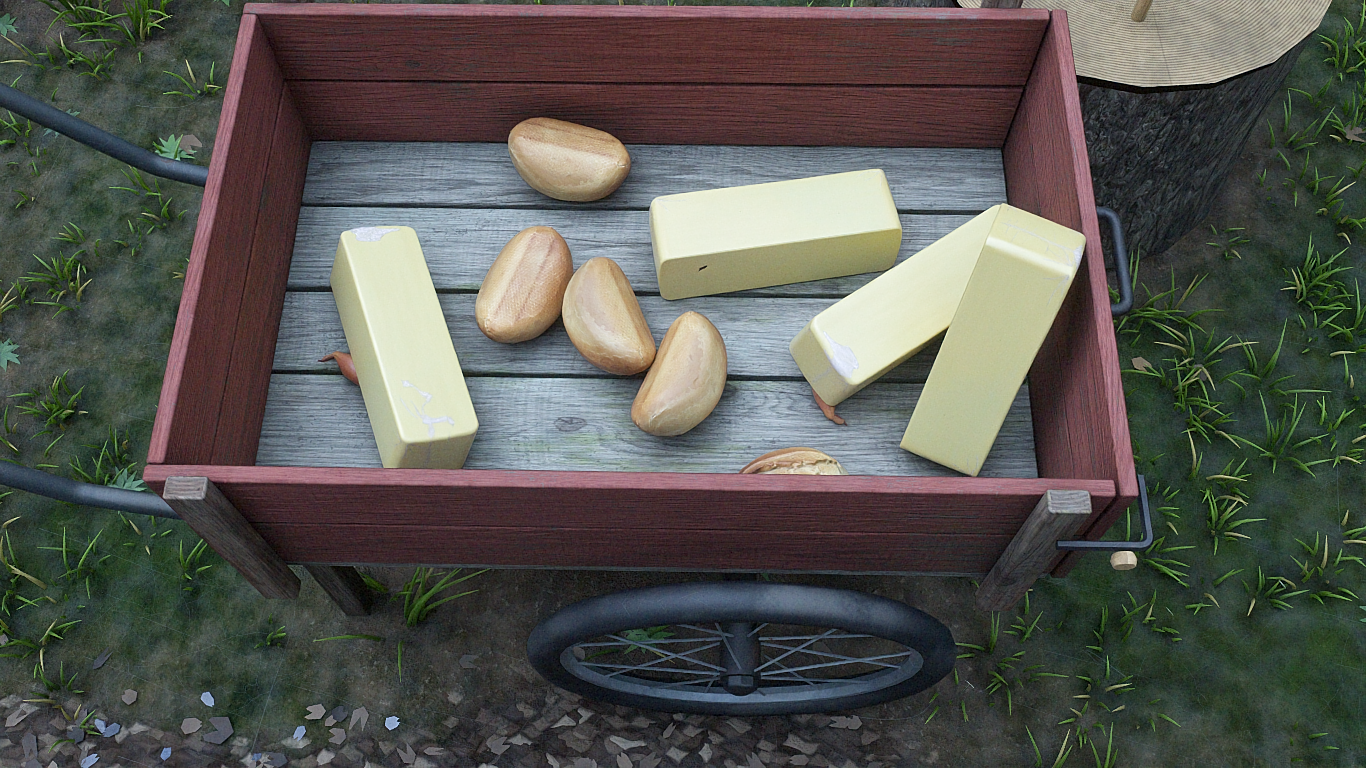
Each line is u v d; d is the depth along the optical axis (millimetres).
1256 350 1941
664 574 1795
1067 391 1334
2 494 1838
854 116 1567
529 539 1306
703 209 1480
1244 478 1851
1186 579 1786
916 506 1198
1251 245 2022
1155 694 1716
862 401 1470
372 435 1458
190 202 2076
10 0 2265
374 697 1723
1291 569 1792
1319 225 2037
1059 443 1360
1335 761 1676
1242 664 1733
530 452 1447
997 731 1696
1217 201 2060
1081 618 1762
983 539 1279
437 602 1701
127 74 2190
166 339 1966
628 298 1453
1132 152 1746
